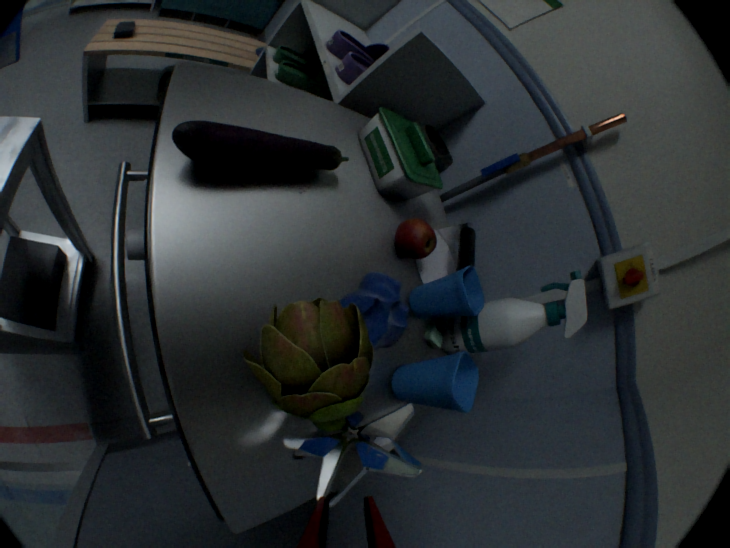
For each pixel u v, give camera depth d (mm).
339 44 478
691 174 153
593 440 245
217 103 251
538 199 469
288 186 295
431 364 289
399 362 344
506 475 286
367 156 409
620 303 302
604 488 141
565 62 324
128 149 834
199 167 224
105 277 714
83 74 422
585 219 392
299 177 310
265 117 296
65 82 507
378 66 384
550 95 382
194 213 214
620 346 332
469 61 512
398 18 636
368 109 508
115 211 260
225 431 182
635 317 310
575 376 416
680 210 200
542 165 447
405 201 462
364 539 241
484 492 272
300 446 199
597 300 383
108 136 757
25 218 443
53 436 368
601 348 372
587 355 398
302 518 305
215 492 154
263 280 247
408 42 329
